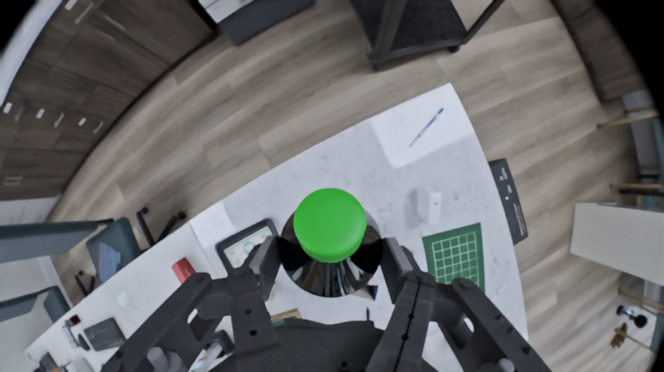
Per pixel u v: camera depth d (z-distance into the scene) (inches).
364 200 21.82
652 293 38.65
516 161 43.88
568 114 38.86
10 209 42.95
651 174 31.70
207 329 3.45
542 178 43.51
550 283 47.90
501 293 21.85
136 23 28.80
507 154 43.93
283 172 22.18
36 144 34.98
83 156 52.45
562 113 39.18
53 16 16.57
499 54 39.11
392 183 21.20
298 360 2.25
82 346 31.65
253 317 2.54
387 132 20.33
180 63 48.20
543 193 44.15
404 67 43.32
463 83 42.21
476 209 20.62
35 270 61.18
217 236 24.29
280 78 46.87
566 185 42.63
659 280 19.39
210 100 49.47
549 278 47.71
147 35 32.96
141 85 44.92
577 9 25.83
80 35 23.07
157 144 53.12
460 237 21.22
